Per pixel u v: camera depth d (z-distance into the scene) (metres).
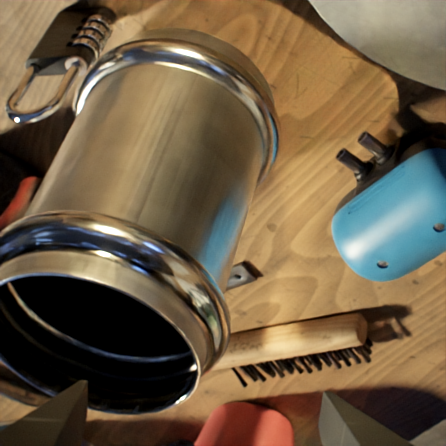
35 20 0.565
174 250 0.426
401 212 0.549
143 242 0.420
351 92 0.564
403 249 0.560
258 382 0.790
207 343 0.449
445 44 0.402
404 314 0.697
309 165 0.610
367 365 0.748
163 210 0.448
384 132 0.581
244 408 0.803
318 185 0.621
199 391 0.815
